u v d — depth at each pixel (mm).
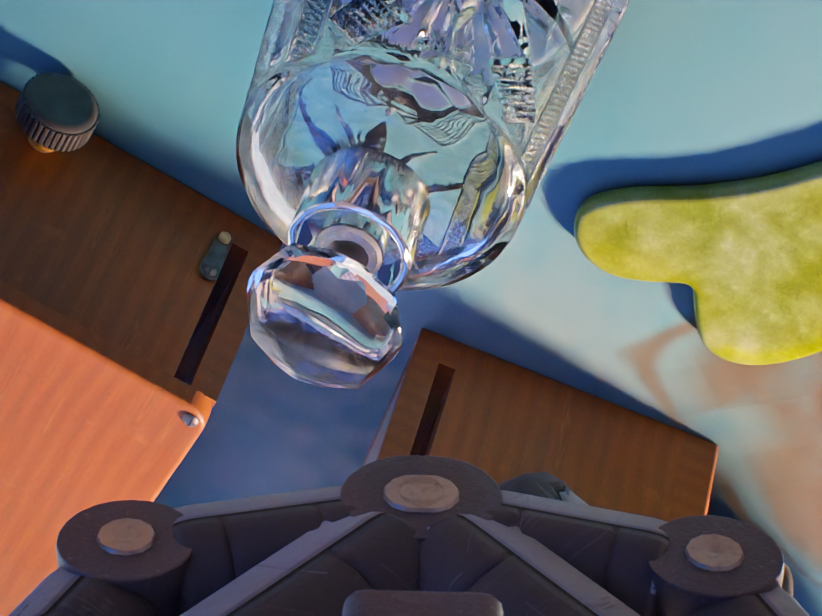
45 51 519
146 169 534
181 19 502
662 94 484
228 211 539
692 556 239
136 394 496
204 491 616
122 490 521
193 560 238
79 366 494
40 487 528
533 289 534
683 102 484
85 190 520
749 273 505
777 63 471
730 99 481
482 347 551
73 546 238
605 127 495
